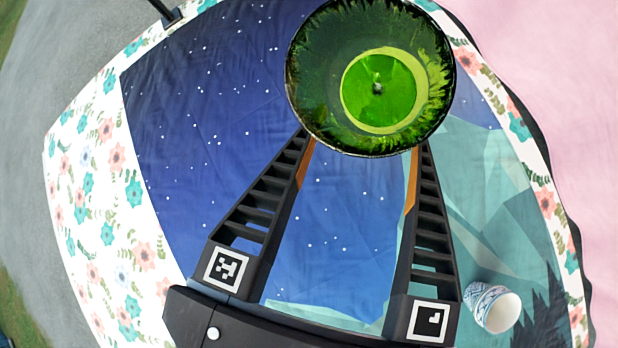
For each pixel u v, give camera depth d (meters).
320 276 0.433
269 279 0.442
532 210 0.396
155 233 0.480
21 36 2.262
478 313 0.311
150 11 1.616
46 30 1.998
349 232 0.436
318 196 0.449
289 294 0.435
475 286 0.372
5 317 1.636
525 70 0.357
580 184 0.317
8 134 1.867
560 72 0.284
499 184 0.411
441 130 0.436
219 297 0.108
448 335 0.087
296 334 0.089
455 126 0.434
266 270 0.121
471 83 0.438
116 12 1.701
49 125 1.667
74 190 0.527
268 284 0.442
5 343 1.521
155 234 0.479
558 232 0.380
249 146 0.473
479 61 0.441
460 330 0.388
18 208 1.661
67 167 0.541
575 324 0.338
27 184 1.655
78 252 0.506
